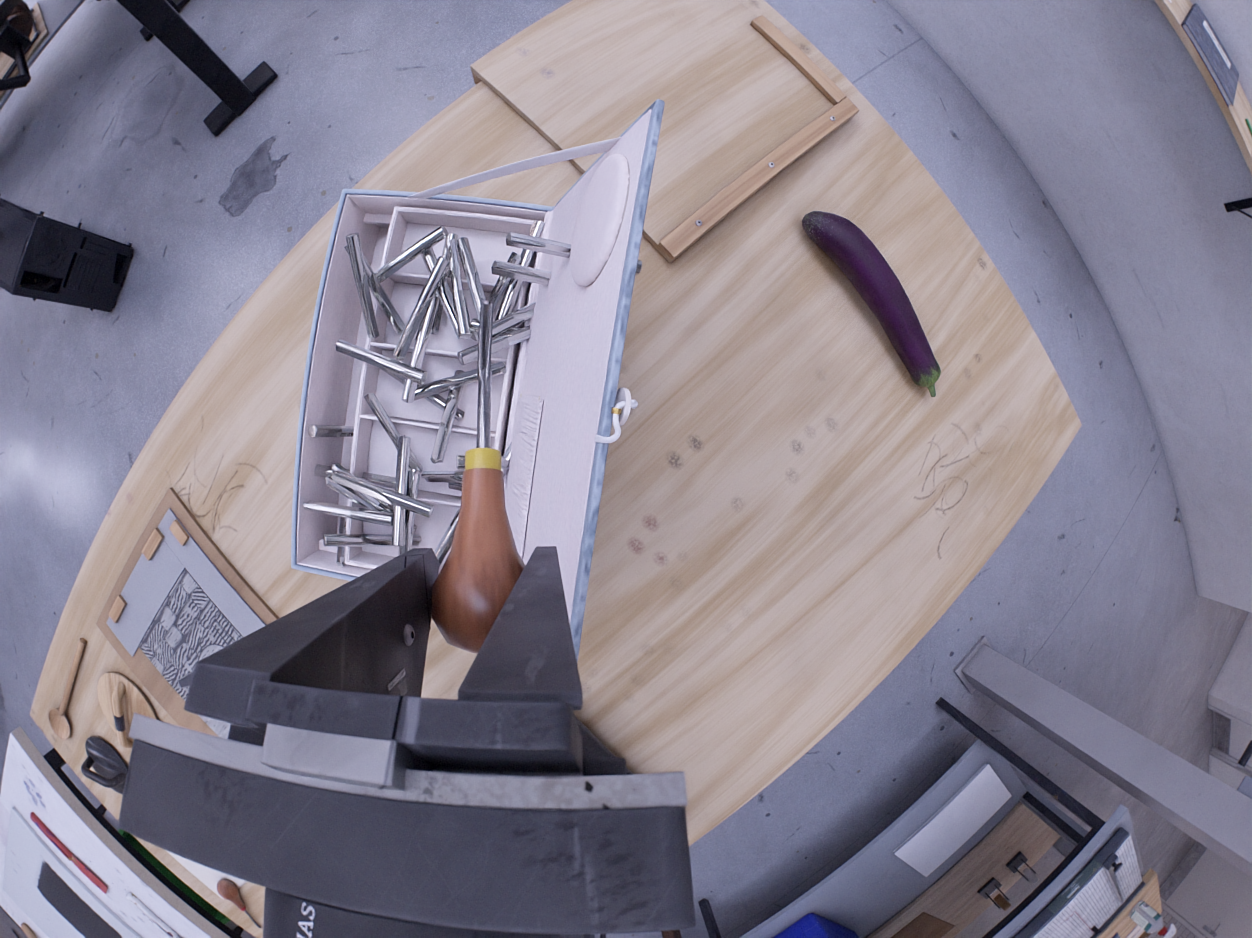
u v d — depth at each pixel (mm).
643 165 216
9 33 304
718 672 524
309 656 87
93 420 1107
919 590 550
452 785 65
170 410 421
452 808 62
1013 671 1378
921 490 538
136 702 424
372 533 418
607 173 239
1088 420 1572
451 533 389
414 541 418
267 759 59
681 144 457
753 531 514
